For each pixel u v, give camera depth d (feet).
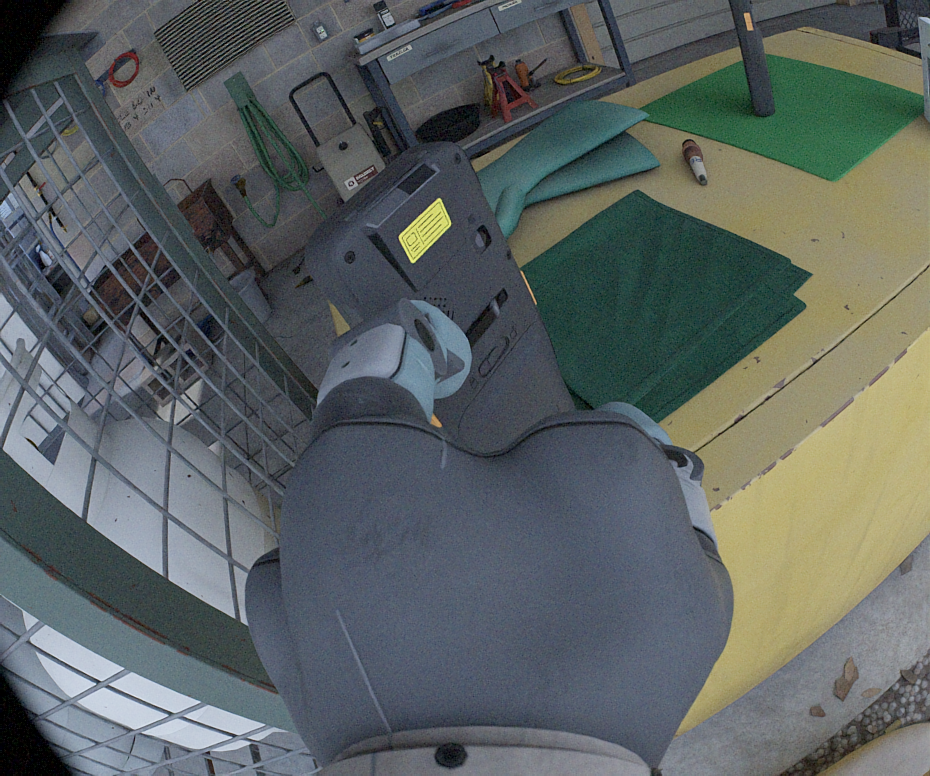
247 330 1.782
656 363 1.160
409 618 0.229
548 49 9.416
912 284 1.061
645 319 1.253
